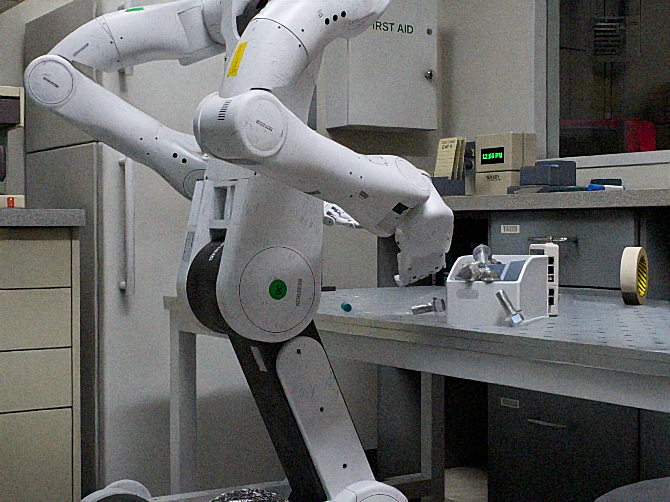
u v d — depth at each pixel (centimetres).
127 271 270.5
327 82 378.5
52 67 184.7
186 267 175.1
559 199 270.8
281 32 143.3
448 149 344.3
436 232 168.4
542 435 280.1
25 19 324.3
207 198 175.9
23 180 324.7
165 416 282.5
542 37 367.8
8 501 263.3
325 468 173.9
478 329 167.5
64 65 185.1
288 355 170.2
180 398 250.5
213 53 190.5
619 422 258.8
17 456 264.3
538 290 183.3
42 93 185.0
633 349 140.3
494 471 295.4
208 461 289.2
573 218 270.3
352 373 387.8
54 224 264.2
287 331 166.2
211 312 168.6
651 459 256.1
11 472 263.6
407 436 347.6
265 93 141.0
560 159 356.6
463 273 176.4
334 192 153.5
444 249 181.2
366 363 390.9
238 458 293.9
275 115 142.3
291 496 183.7
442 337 171.6
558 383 152.7
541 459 280.5
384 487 175.5
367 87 370.9
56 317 268.9
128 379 277.0
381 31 373.6
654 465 256.7
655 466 256.9
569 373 151.0
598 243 263.6
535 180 337.5
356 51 368.3
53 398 268.8
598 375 146.7
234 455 293.3
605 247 261.8
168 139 192.6
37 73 184.3
